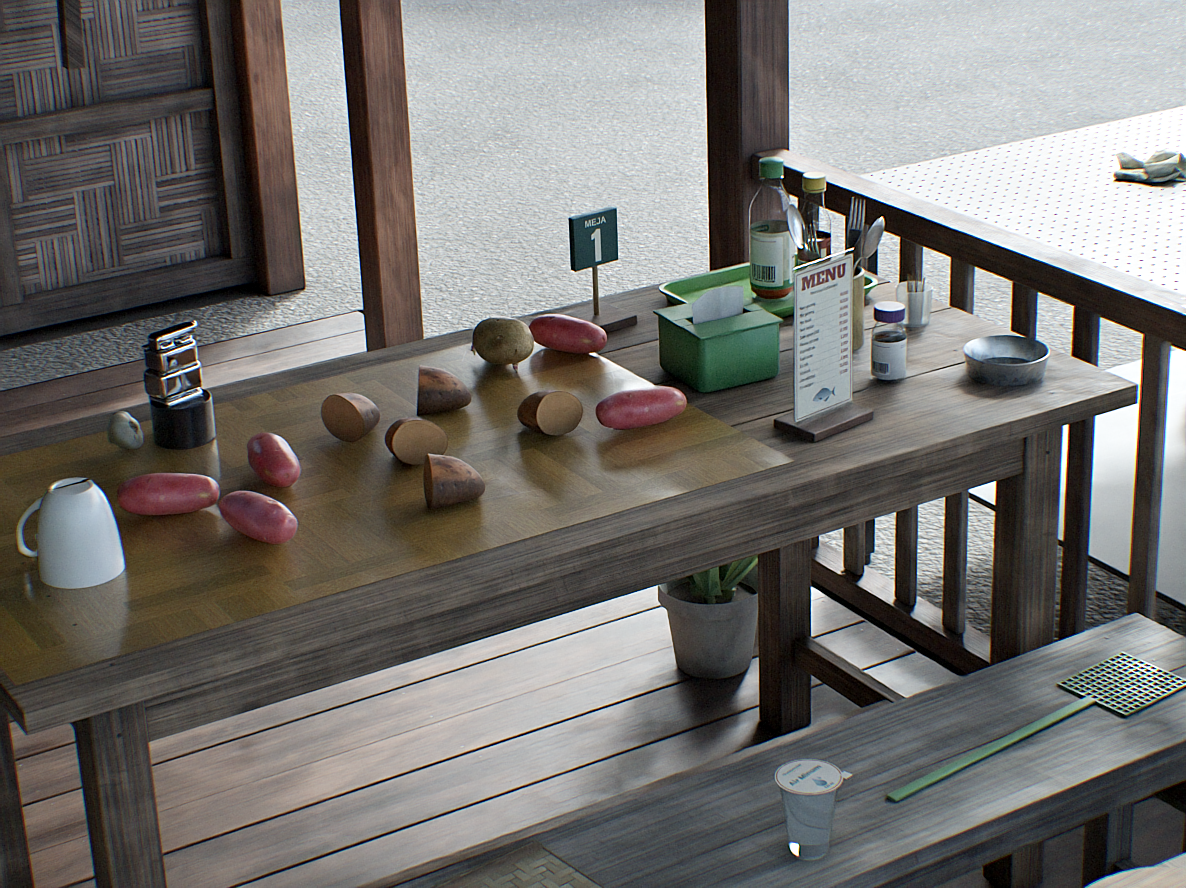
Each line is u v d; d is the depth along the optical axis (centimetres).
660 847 255.3
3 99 529.9
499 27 830.4
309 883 330.6
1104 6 826.4
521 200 633.9
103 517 251.2
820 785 248.3
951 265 342.3
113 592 250.1
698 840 256.3
